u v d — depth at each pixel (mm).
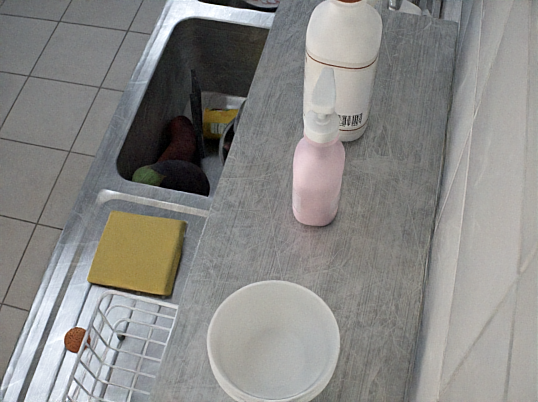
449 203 688
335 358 628
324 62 744
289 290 671
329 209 763
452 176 708
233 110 1739
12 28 2873
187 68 1773
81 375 1214
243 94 1839
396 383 699
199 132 1673
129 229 1356
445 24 955
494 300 372
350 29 715
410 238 784
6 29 2871
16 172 2491
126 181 1419
